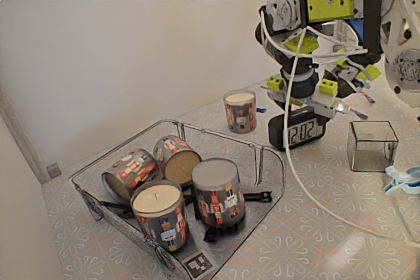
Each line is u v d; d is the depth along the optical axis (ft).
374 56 1.829
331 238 1.462
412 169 1.548
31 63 2.057
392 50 0.920
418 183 1.597
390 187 1.638
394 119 2.301
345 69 1.910
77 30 2.153
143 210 1.439
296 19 1.409
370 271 1.265
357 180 1.786
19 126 2.086
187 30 2.682
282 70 1.859
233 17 2.906
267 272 1.367
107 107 2.534
